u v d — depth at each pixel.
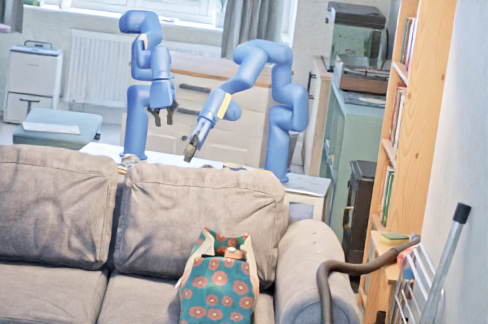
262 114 7.157
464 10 4.334
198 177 4.999
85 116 7.725
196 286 4.414
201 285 4.419
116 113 9.609
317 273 4.437
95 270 4.910
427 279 4.266
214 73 7.260
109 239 4.930
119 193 5.097
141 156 5.934
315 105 8.313
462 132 4.127
